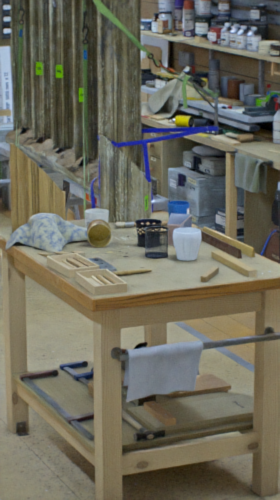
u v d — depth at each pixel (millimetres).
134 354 4589
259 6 7799
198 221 7964
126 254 5086
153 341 5760
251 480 5137
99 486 4757
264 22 7831
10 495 5010
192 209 8013
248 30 7945
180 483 5114
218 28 7912
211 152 8089
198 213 7953
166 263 4959
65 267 4793
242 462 5304
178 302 4719
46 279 4899
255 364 4932
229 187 7529
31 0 8526
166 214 5726
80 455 5377
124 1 7308
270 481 4993
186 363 4675
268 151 7318
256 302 4838
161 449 4817
